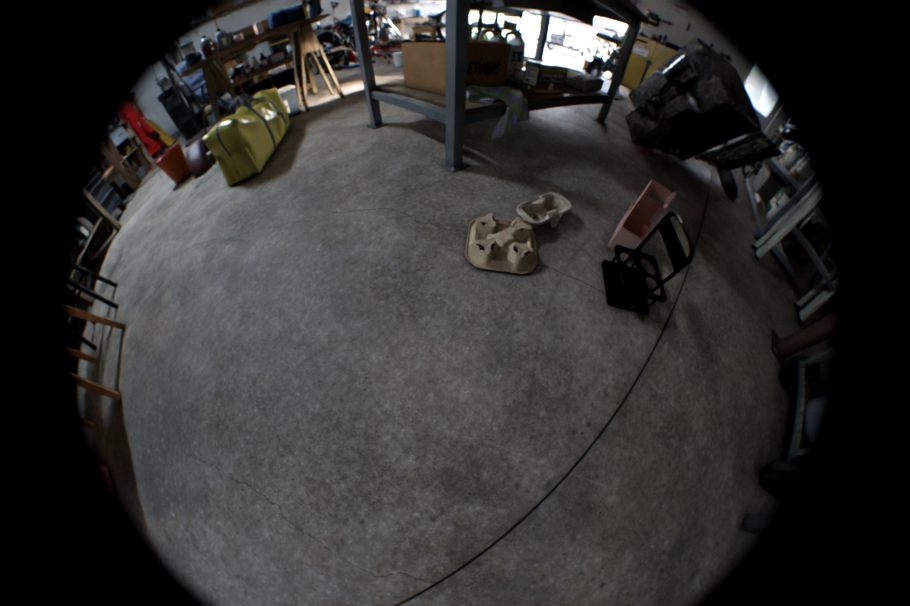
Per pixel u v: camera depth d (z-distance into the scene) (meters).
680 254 0.387
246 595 0.206
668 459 0.388
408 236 0.679
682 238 0.736
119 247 0.796
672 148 1.089
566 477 0.397
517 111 0.751
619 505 0.355
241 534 0.294
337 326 0.547
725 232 0.808
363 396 0.475
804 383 0.269
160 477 0.302
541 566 0.306
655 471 0.379
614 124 1.322
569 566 0.299
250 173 0.881
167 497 0.280
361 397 0.474
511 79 0.893
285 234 0.697
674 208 0.835
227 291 0.593
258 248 0.672
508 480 0.400
